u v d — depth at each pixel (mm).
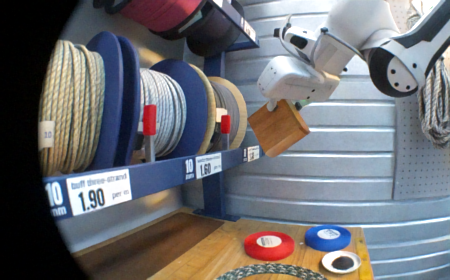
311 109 718
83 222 358
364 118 672
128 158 279
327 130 706
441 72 461
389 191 648
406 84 263
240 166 789
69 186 123
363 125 674
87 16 337
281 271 420
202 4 470
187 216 735
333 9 321
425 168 585
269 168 759
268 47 755
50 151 153
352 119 683
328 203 710
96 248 361
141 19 412
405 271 614
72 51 181
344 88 688
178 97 451
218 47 722
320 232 590
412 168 599
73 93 182
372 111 664
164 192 735
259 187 770
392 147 646
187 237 567
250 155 602
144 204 622
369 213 666
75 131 192
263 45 760
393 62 253
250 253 493
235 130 683
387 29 315
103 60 253
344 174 691
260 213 771
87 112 214
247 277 401
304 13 718
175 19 463
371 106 664
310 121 720
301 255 503
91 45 274
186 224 662
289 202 744
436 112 473
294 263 464
